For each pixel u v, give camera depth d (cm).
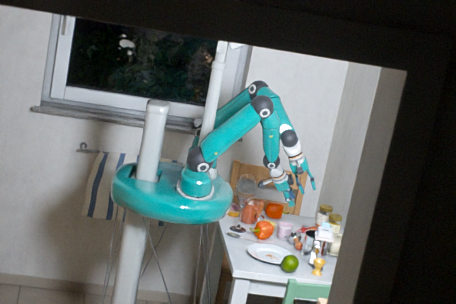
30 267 516.5
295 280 365.9
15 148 497.0
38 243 513.2
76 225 512.8
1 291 507.1
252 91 419.2
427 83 150.6
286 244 435.3
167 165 441.9
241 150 511.4
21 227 509.6
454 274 162.5
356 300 160.0
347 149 484.7
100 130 499.5
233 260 406.4
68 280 520.7
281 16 144.9
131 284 430.7
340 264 169.3
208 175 403.0
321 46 147.0
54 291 518.4
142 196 401.5
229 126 392.3
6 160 498.3
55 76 498.7
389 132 153.9
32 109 492.2
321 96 507.9
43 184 504.2
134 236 424.5
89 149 493.8
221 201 411.3
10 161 498.7
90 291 522.9
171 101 512.6
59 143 498.9
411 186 155.3
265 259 409.9
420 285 162.4
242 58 509.6
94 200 500.1
